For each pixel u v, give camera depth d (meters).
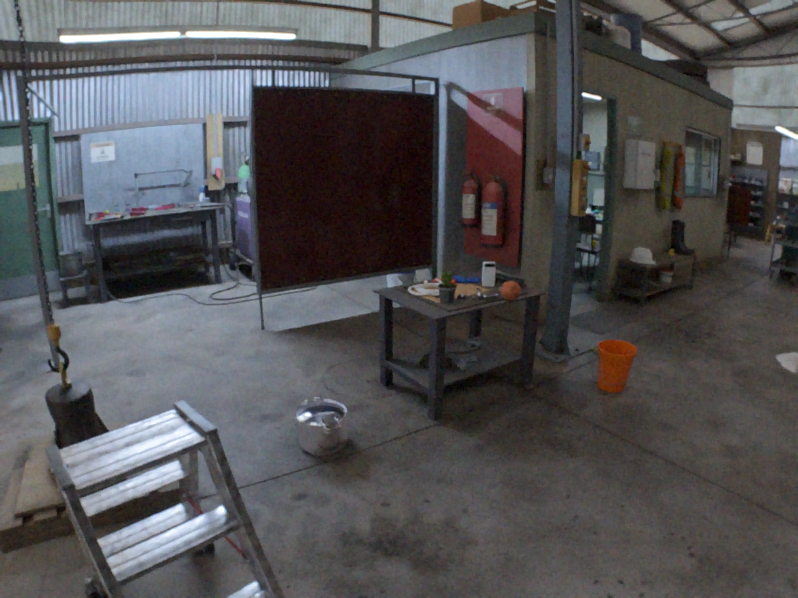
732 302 4.681
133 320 4.113
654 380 3.015
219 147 5.683
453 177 4.527
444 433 2.518
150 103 5.152
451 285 2.656
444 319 2.485
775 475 1.881
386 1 6.495
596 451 2.291
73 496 0.850
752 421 2.380
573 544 1.678
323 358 3.438
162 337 3.742
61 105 4.533
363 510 1.930
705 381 2.940
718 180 5.978
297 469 2.194
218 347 3.585
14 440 2.131
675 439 2.317
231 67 3.310
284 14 5.756
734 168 9.555
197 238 5.925
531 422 2.600
